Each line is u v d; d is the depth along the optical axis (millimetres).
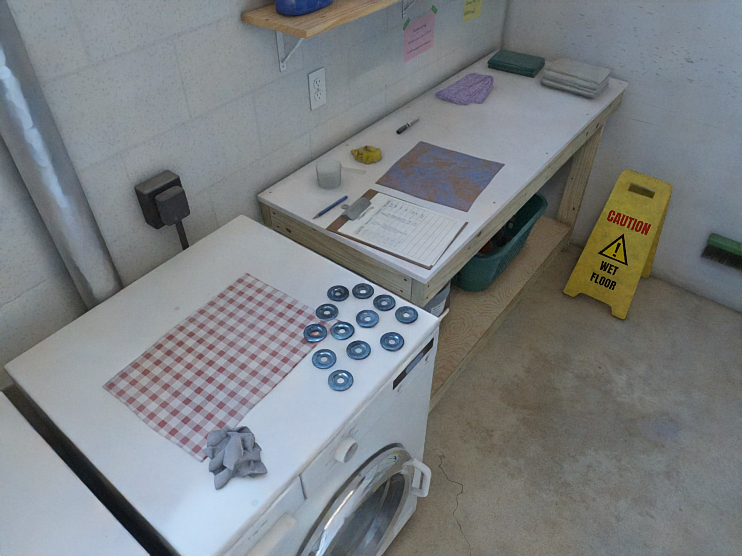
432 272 1361
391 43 1846
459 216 1531
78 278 1180
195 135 1364
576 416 2085
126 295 1239
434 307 2070
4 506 873
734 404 2110
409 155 1776
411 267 1375
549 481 1892
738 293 2437
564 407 2115
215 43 1296
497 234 2555
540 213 2364
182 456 941
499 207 1562
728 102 2057
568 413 2095
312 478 983
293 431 977
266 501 883
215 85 1348
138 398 1029
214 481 897
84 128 1128
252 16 1296
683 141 2240
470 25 2215
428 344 1179
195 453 944
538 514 1807
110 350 1119
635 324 2431
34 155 978
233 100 1413
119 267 1347
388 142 1844
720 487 1860
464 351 2124
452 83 2197
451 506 1832
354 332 1150
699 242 2427
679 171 2316
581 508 1819
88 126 1133
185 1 1188
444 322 2237
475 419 2082
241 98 1431
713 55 2004
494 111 2009
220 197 1521
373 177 1684
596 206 2658
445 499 1851
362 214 1533
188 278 1279
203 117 1360
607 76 2114
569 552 1713
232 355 1106
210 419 995
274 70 1481
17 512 866
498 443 2005
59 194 1044
